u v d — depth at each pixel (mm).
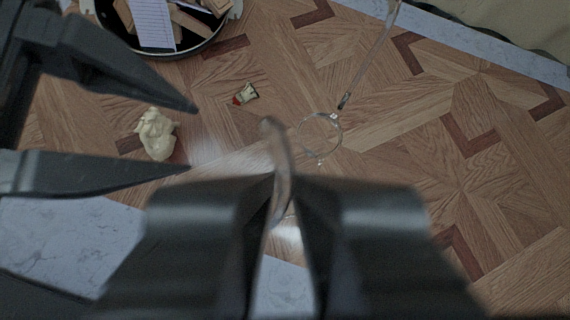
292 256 484
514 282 520
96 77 159
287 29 602
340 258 53
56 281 433
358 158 546
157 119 417
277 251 483
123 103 517
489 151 586
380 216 51
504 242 538
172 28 507
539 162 594
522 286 520
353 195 53
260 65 572
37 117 492
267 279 471
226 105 541
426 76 615
